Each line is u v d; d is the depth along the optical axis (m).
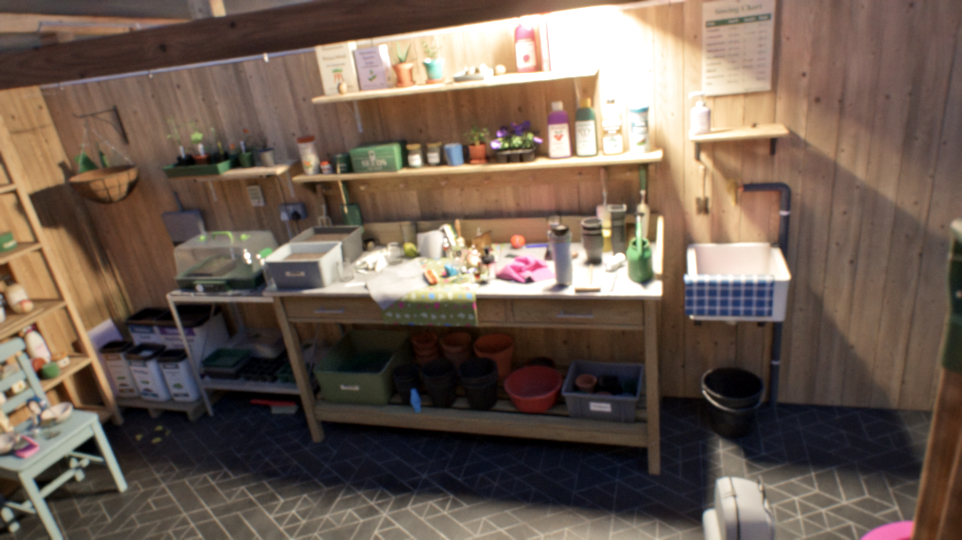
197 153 3.612
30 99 3.694
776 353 3.044
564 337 3.405
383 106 3.156
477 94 2.990
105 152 3.809
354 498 2.969
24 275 3.654
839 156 2.647
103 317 4.154
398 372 3.236
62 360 3.558
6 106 3.562
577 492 2.810
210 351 3.892
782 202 2.754
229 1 1.897
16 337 3.607
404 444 3.296
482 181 3.094
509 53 2.868
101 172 3.708
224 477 3.246
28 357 3.673
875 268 2.789
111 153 3.799
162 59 1.669
